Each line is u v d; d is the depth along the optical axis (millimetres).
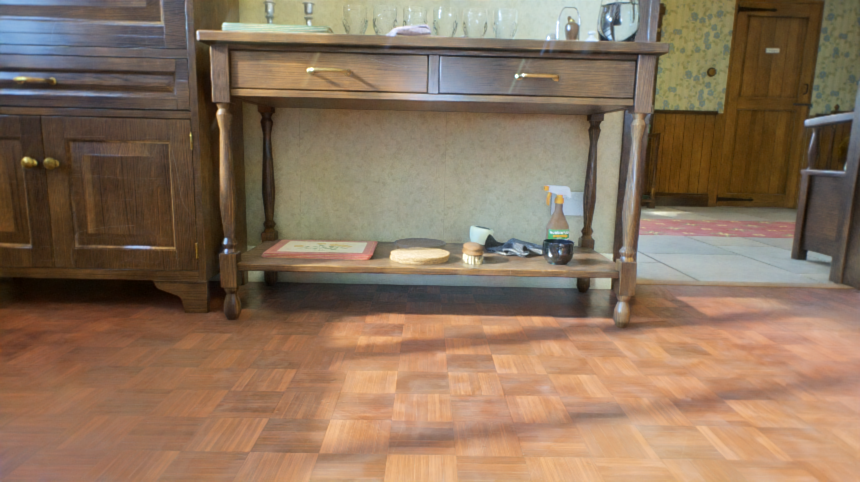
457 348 1402
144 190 1580
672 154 5353
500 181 1994
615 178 1996
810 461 919
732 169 5408
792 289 2116
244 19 1890
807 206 2668
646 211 4869
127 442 927
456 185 1995
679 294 1999
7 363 1241
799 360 1376
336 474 850
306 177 1985
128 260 1613
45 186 1574
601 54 1465
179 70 1522
